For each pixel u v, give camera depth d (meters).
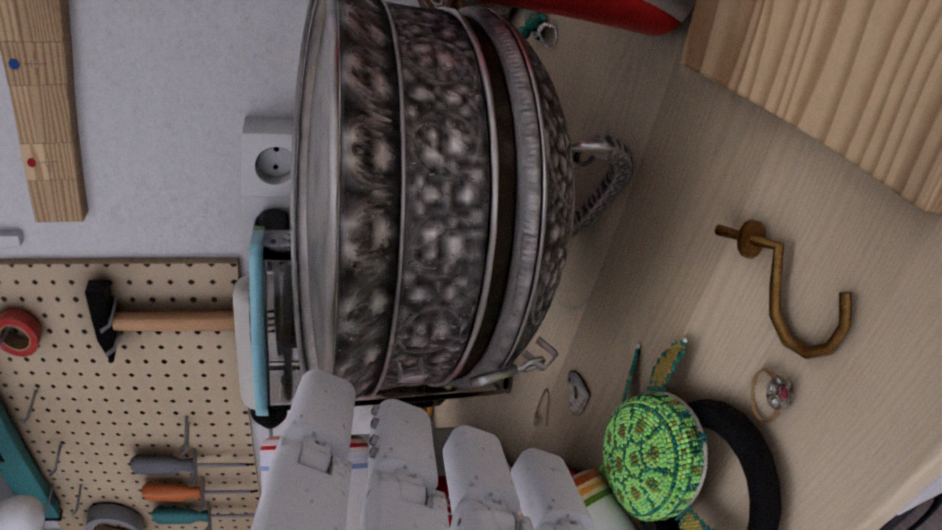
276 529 0.079
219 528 0.902
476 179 0.181
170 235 0.572
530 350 0.379
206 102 0.502
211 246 0.596
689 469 0.200
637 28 0.224
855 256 0.153
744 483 0.195
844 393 0.155
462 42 0.193
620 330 0.281
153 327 0.583
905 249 0.135
